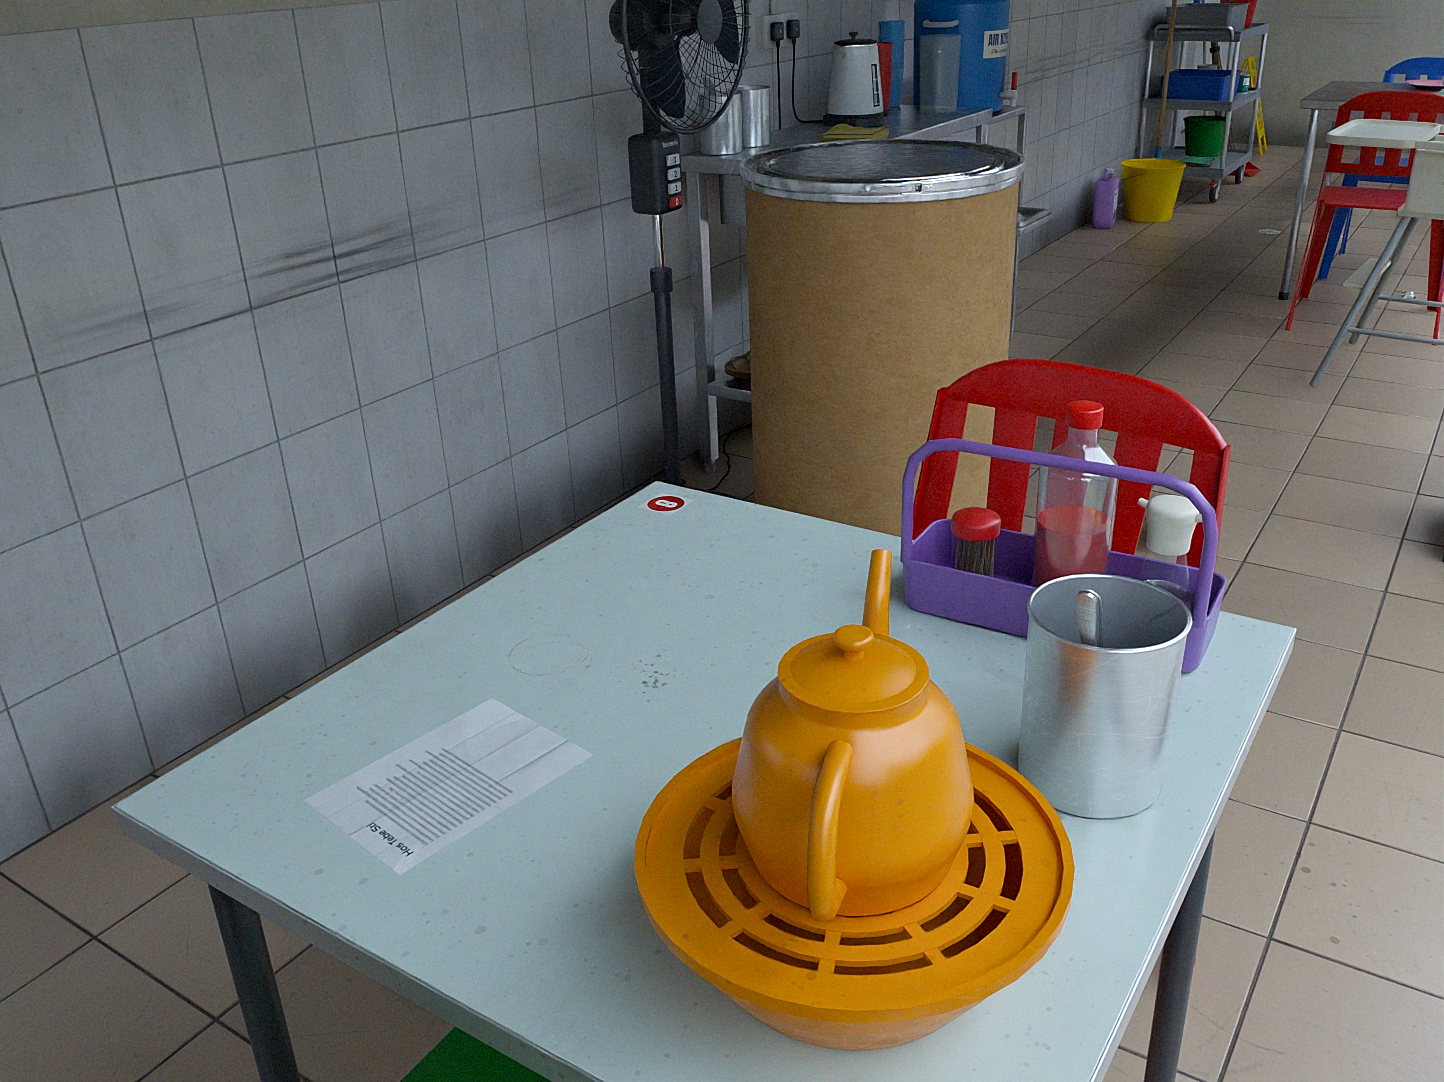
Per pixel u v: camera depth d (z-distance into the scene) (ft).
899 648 2.214
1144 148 21.989
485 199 8.559
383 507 8.373
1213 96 20.618
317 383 7.678
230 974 5.761
